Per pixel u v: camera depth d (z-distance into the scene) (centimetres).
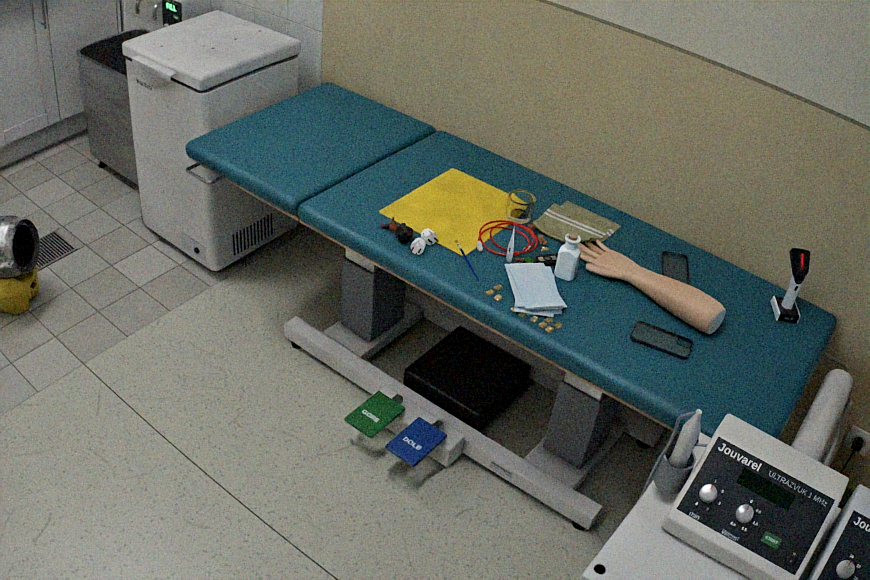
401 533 230.8
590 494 248.2
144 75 282.3
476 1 251.4
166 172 300.6
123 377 266.8
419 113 287.4
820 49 191.9
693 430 137.9
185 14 311.7
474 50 260.7
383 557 223.6
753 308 214.6
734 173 223.8
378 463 250.8
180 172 294.1
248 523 227.4
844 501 245.0
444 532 232.5
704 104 220.3
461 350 276.0
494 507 241.4
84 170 367.7
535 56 247.7
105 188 356.9
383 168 252.9
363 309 277.4
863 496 133.3
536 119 258.2
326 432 258.6
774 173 215.9
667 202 242.1
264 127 267.7
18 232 282.2
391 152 263.5
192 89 268.0
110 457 239.2
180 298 302.4
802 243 219.4
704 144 225.8
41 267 307.3
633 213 251.4
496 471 247.2
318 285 316.6
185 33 291.3
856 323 218.3
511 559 226.9
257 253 329.0
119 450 242.0
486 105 267.9
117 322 288.0
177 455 243.7
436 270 214.5
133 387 263.8
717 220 233.9
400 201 238.7
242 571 214.3
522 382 273.1
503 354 276.4
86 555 210.0
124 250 322.1
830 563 128.1
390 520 234.1
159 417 255.0
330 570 218.2
